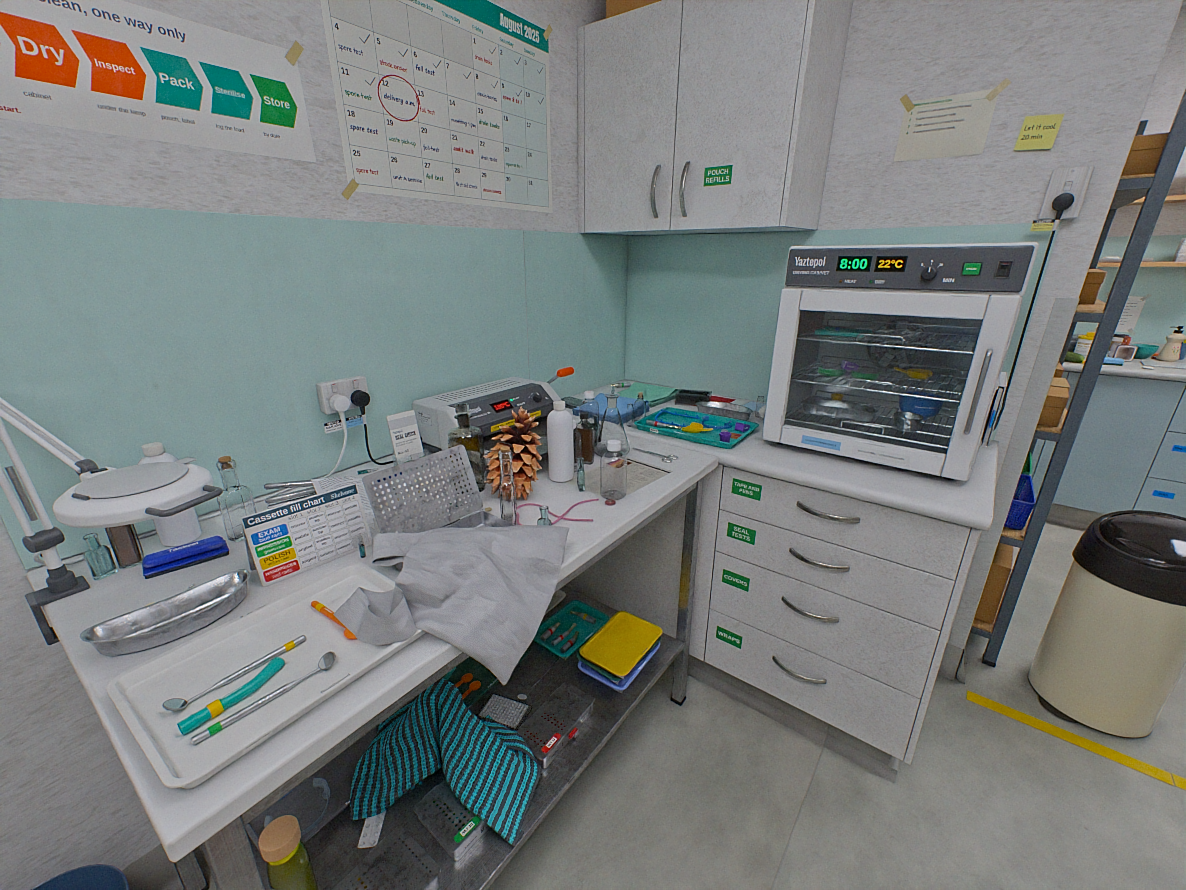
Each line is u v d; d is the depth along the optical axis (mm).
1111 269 2871
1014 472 1558
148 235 952
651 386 2063
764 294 1850
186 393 1047
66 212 868
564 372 1600
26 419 741
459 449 1045
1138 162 1393
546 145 1669
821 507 1337
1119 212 2802
